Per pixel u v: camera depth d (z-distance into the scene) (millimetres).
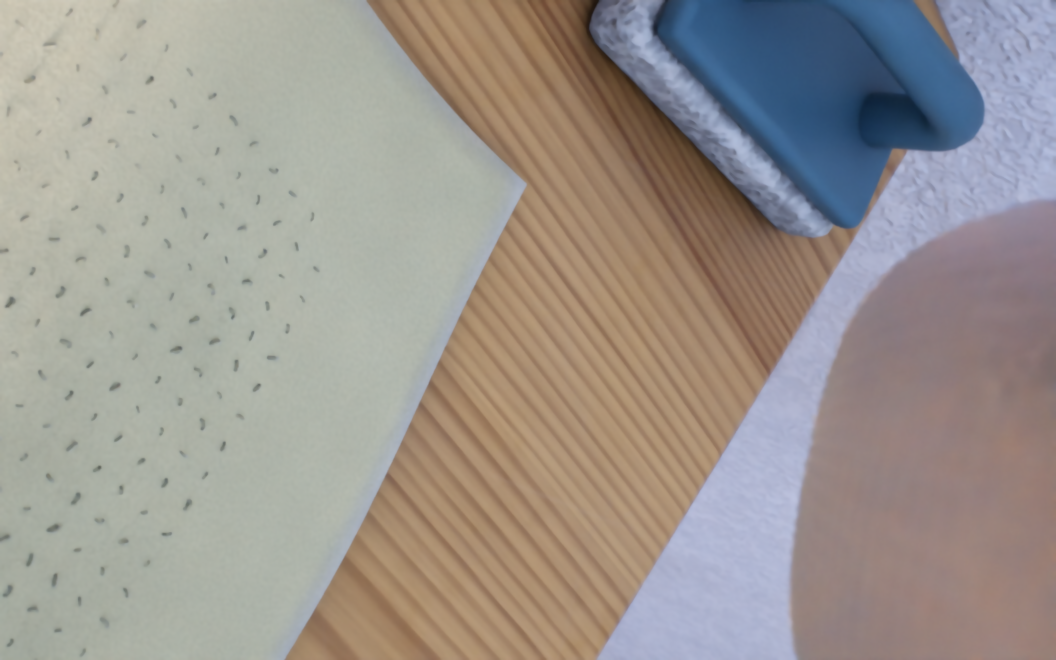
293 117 400
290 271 406
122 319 378
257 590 410
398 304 428
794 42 479
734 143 487
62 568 376
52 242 364
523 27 452
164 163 380
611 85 477
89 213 369
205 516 398
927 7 573
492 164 443
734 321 526
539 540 481
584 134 472
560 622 491
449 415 452
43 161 360
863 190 510
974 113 476
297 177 403
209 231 390
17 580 369
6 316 359
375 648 445
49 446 370
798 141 486
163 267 383
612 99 478
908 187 701
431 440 449
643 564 512
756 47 469
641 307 497
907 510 50
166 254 383
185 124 382
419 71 423
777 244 535
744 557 1096
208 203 389
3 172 354
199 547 398
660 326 503
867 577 52
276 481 410
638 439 503
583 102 470
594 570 498
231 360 398
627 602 510
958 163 672
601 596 501
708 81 464
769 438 946
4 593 367
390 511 442
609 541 500
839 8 445
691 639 1271
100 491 379
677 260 505
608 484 497
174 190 382
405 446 443
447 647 462
